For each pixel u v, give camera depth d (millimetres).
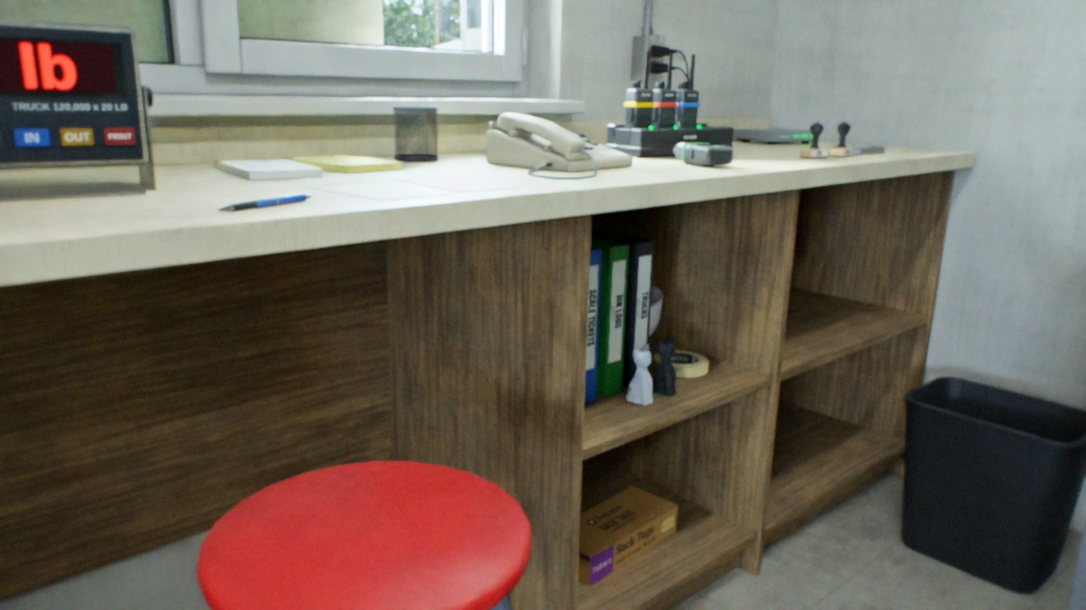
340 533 839
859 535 2059
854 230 2373
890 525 2111
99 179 1162
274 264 1521
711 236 1816
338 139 1568
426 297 1601
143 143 1038
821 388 2531
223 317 1476
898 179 2258
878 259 2335
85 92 985
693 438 1945
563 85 1954
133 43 1008
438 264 1554
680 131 1765
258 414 1561
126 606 1497
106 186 1061
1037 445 1732
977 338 2208
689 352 1824
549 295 1339
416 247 1599
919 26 2192
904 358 2325
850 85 2352
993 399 2013
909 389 2329
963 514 1883
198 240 829
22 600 1376
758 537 1852
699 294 1865
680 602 1771
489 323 1468
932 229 2213
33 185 1052
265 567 779
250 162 1316
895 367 2349
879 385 2392
